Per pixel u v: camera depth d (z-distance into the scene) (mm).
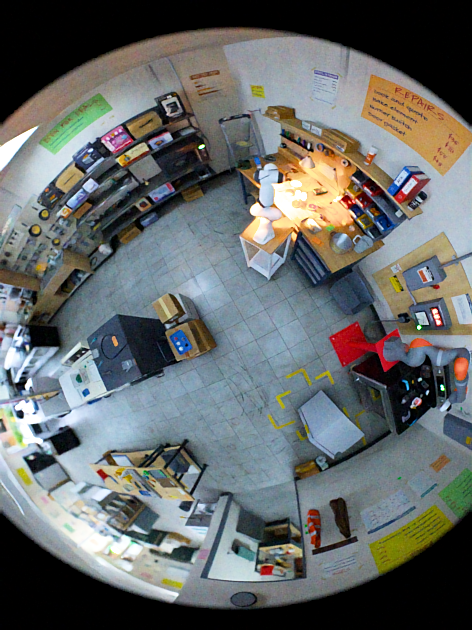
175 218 2799
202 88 712
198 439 2419
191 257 2666
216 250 2609
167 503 2382
